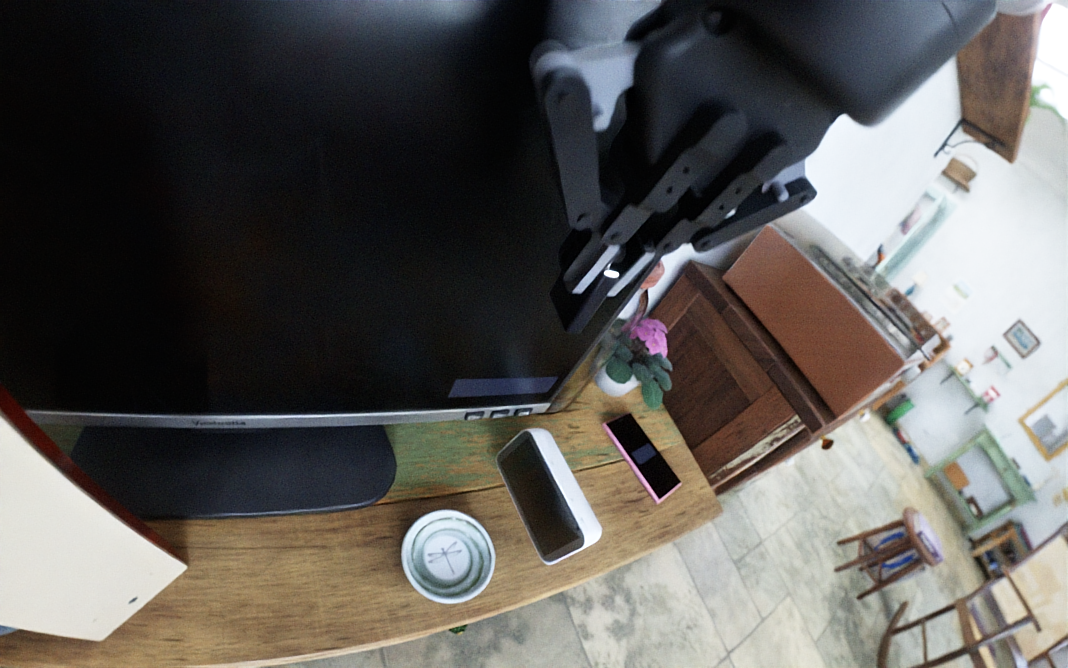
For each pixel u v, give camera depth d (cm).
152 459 26.3
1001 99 43.3
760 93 8.4
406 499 38.0
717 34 7.0
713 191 11.7
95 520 12.6
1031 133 150.6
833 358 48.5
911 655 100.7
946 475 240.0
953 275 258.2
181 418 25.7
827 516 150.8
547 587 36.6
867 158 66.2
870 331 43.5
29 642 11.3
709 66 7.7
